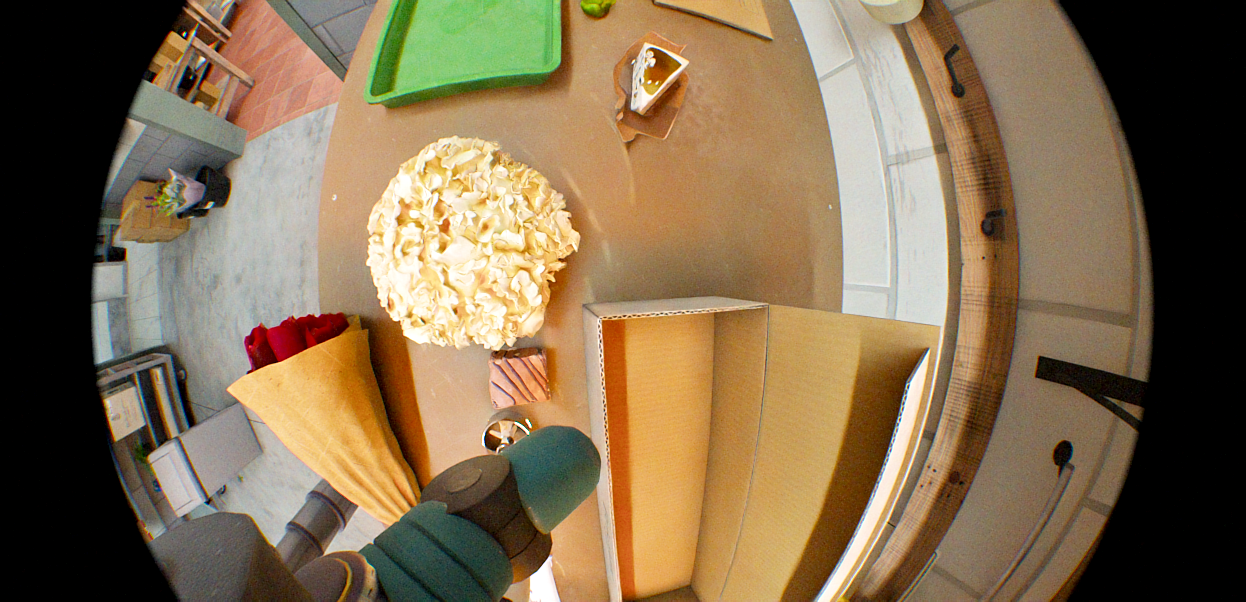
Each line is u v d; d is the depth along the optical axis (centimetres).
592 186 31.9
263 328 13.4
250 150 63.1
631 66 31.1
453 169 20.0
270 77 56.4
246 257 72.9
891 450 11.7
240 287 72.6
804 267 40.4
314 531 33.9
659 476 37.4
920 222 27.6
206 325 60.5
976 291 19.1
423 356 29.0
